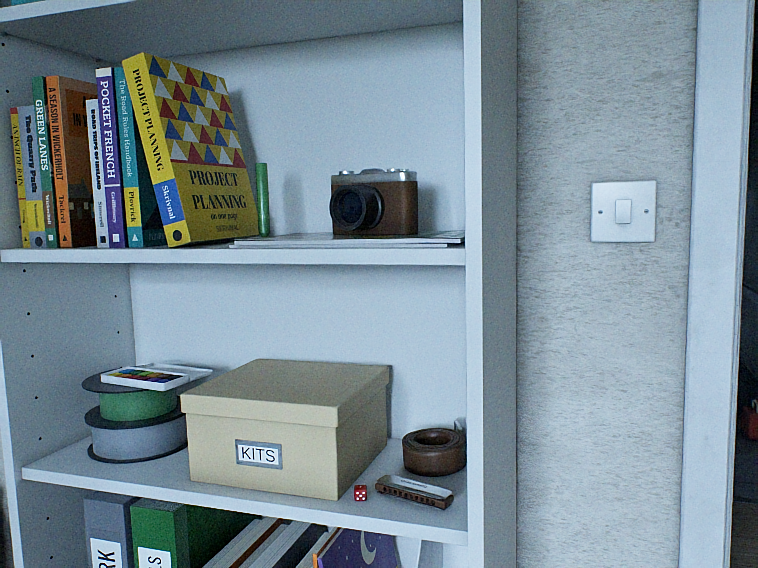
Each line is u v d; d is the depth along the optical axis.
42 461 0.961
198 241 0.836
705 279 0.865
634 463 0.942
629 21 0.872
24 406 0.945
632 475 0.945
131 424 0.941
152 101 0.810
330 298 1.028
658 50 0.864
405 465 0.898
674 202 0.881
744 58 0.819
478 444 0.693
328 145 0.997
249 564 0.913
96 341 1.079
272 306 1.065
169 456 0.968
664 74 0.866
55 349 0.998
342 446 0.816
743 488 2.576
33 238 0.918
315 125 1.000
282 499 0.815
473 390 0.688
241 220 0.941
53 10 0.820
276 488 0.833
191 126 0.871
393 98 0.954
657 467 0.932
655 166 0.883
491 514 0.754
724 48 0.824
